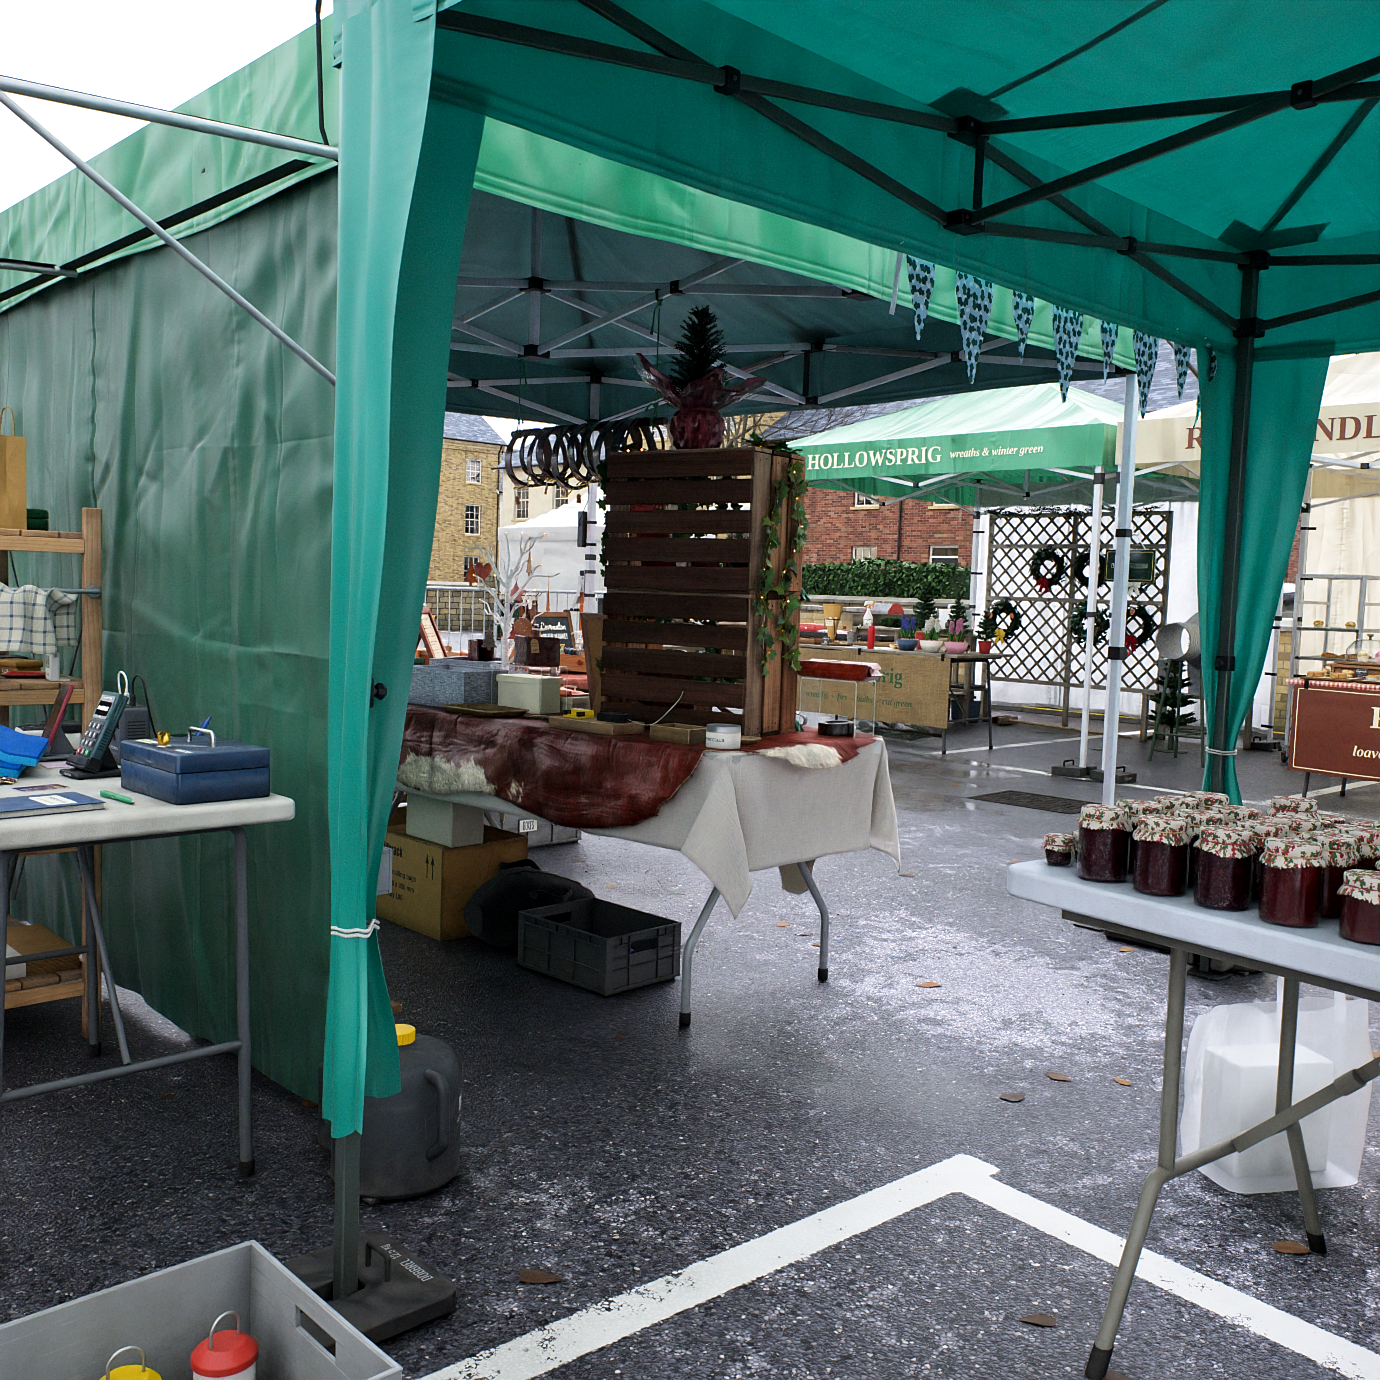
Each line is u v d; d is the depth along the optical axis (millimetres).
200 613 3042
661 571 3707
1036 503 12206
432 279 2082
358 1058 1971
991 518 12411
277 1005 2835
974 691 12762
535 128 2168
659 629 3720
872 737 3764
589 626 4142
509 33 2079
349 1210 2044
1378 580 10070
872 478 11584
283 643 2768
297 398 2695
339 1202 2043
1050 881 1959
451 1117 2476
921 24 2557
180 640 3120
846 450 10004
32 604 2987
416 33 1767
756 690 3625
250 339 2866
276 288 2785
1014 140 3099
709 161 2455
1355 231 3763
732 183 2503
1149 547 11265
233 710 2939
